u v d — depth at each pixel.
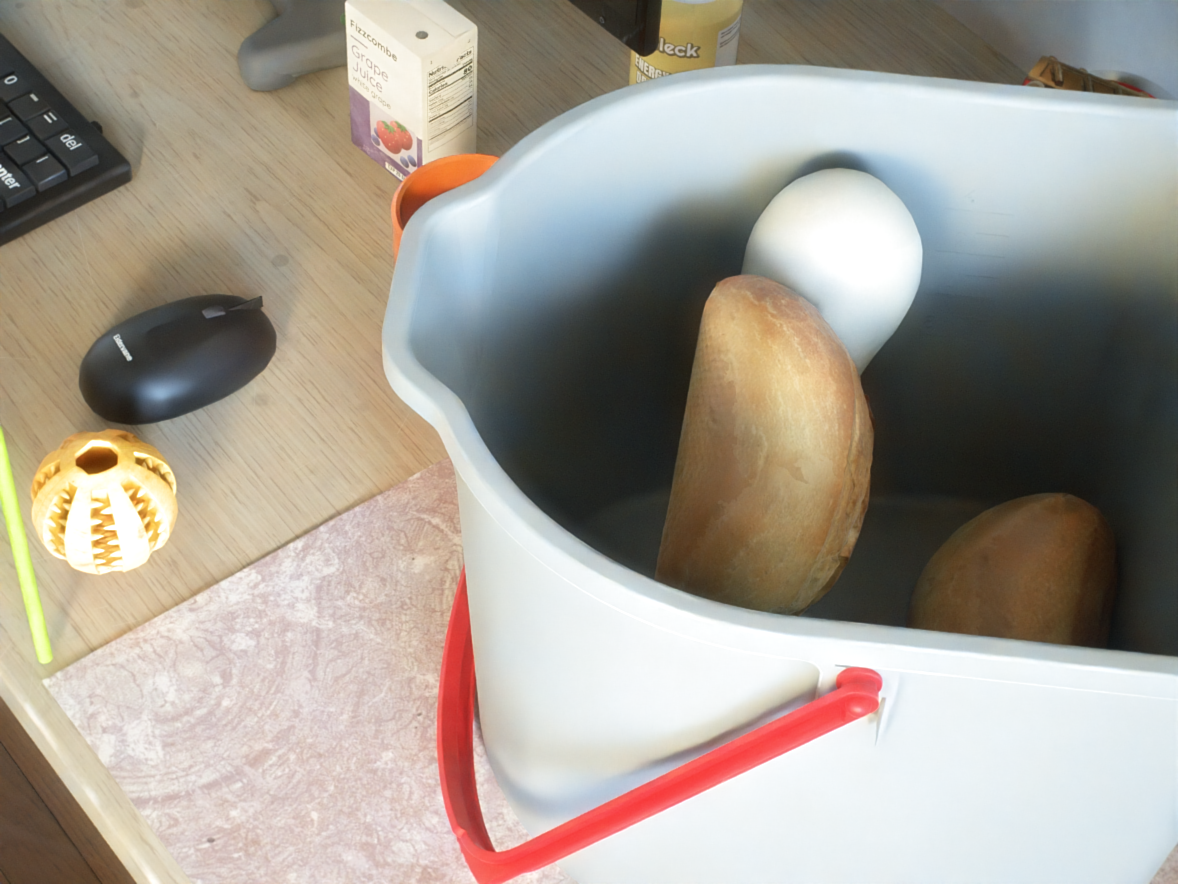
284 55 1.373
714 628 0.840
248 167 1.351
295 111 1.382
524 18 1.442
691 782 0.904
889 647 0.834
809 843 0.967
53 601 1.156
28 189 1.302
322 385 1.250
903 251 1.013
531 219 1.007
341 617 1.154
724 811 0.955
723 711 0.896
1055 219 1.063
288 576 1.169
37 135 1.329
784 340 0.963
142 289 1.289
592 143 1.009
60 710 1.117
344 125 1.376
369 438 1.229
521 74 1.410
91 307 1.279
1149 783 0.902
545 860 0.971
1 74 1.358
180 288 1.290
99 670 1.130
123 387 1.211
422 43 1.267
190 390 1.221
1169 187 1.042
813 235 1.007
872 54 1.433
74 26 1.422
